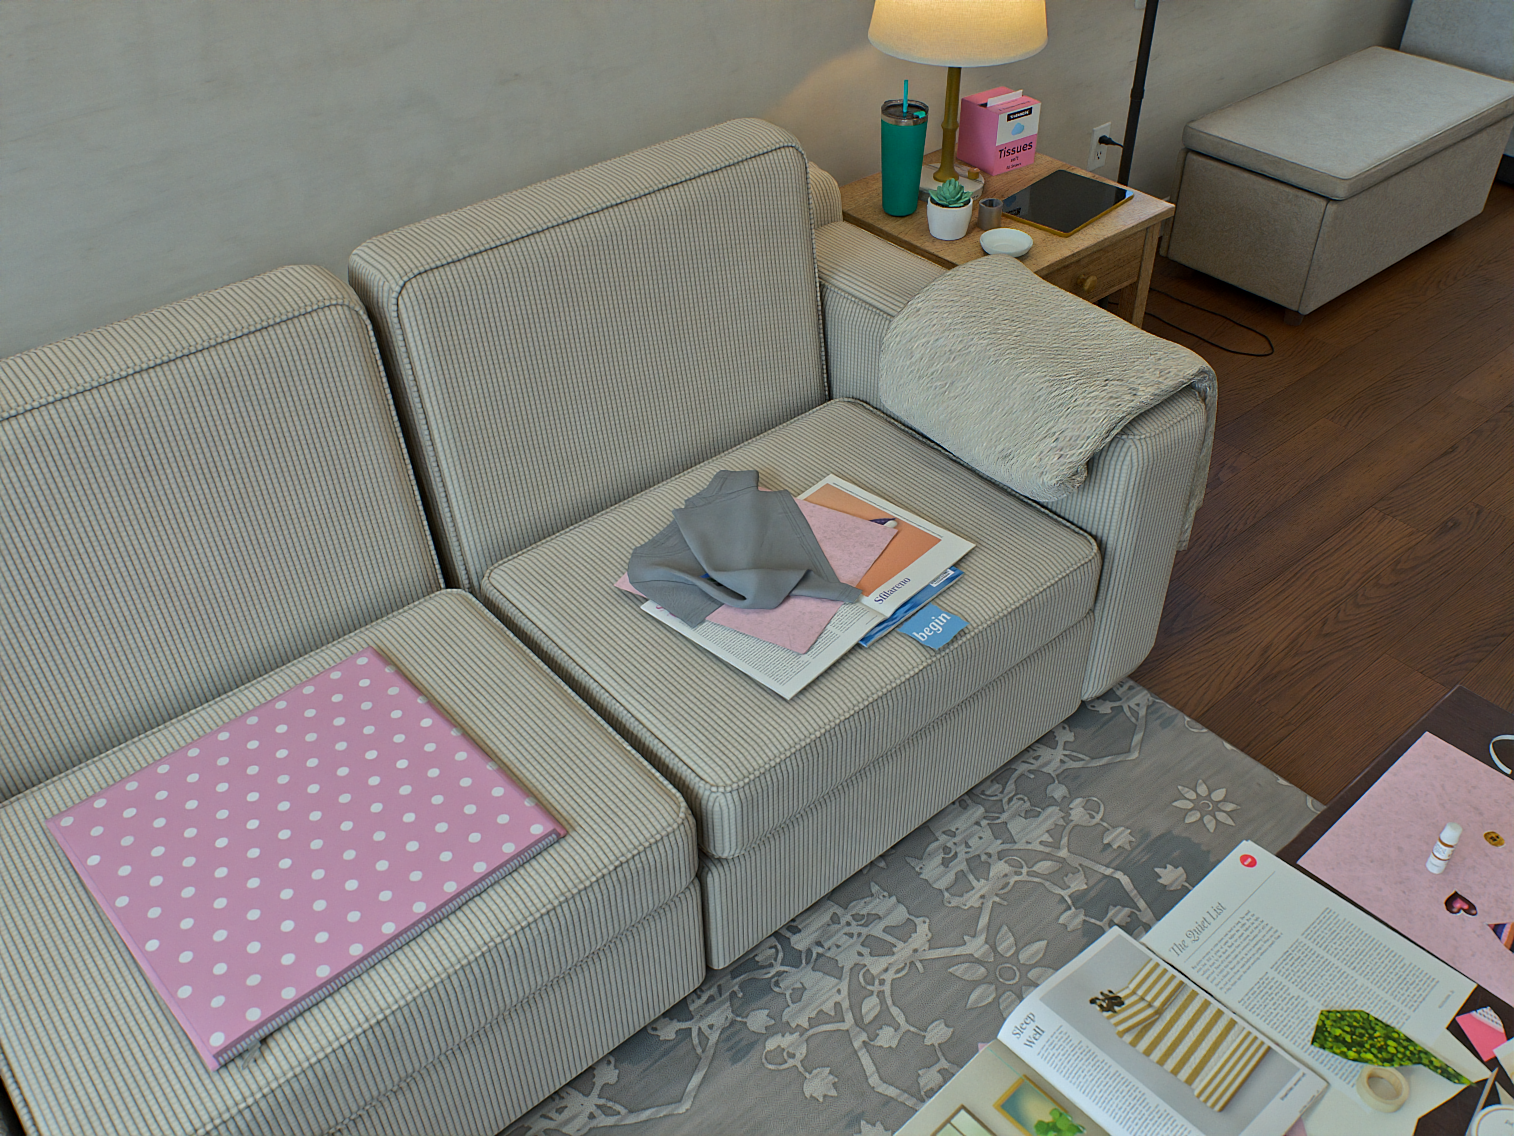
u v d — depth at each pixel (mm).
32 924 1484
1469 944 1438
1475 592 2571
